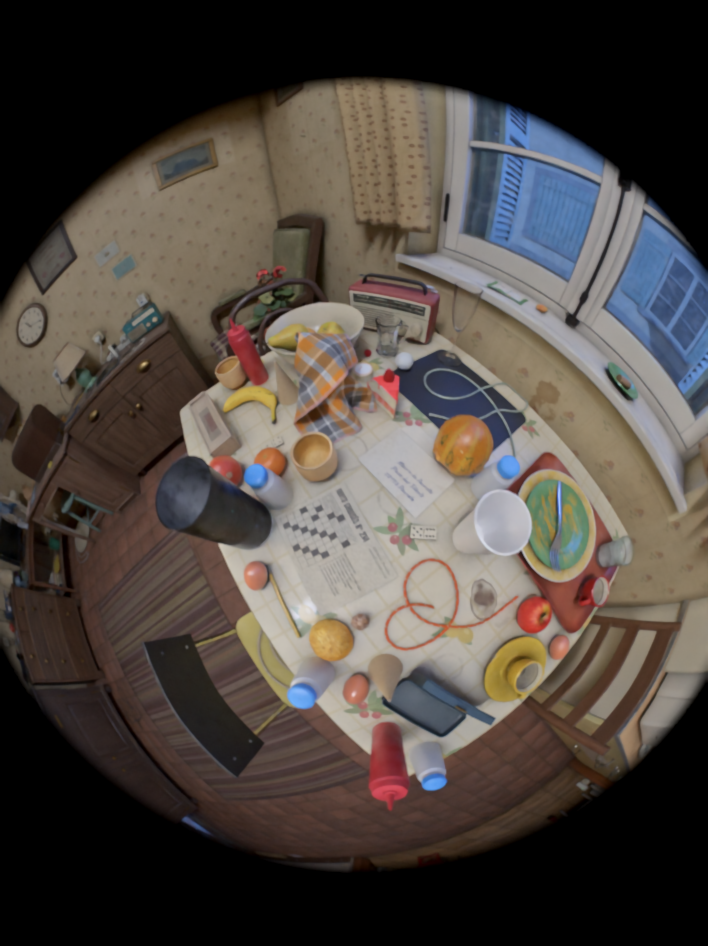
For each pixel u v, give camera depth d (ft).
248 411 1.770
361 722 0.879
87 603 2.926
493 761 1.676
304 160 1.158
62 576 2.642
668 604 0.723
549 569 1.113
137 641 2.773
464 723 0.818
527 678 0.827
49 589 2.164
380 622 1.147
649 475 0.948
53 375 1.501
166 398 3.505
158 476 4.390
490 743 1.948
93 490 3.002
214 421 1.568
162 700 2.227
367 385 1.686
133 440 3.485
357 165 0.888
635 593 1.240
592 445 1.426
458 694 0.921
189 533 0.798
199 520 0.767
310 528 1.368
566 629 0.942
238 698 2.553
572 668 1.409
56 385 1.766
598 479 1.492
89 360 2.227
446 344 2.018
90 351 2.130
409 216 1.204
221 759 0.561
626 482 1.199
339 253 2.532
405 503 1.411
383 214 1.320
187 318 3.398
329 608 1.180
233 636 3.065
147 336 2.545
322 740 2.252
